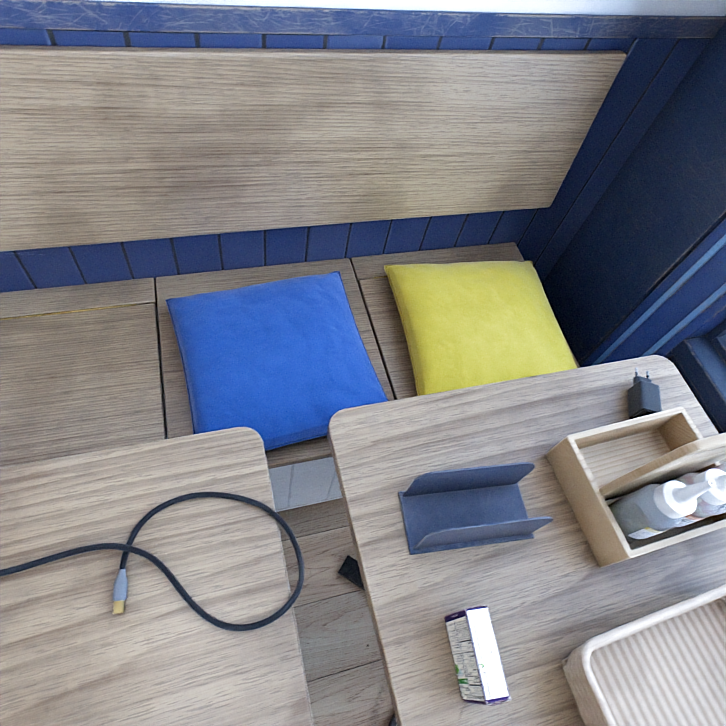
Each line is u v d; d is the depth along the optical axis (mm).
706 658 619
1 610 547
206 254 1132
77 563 580
